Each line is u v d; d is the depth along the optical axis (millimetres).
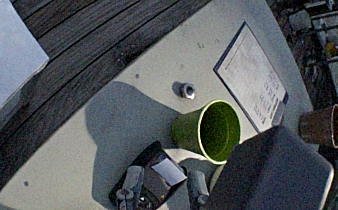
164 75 520
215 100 444
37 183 357
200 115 420
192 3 1771
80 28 1274
